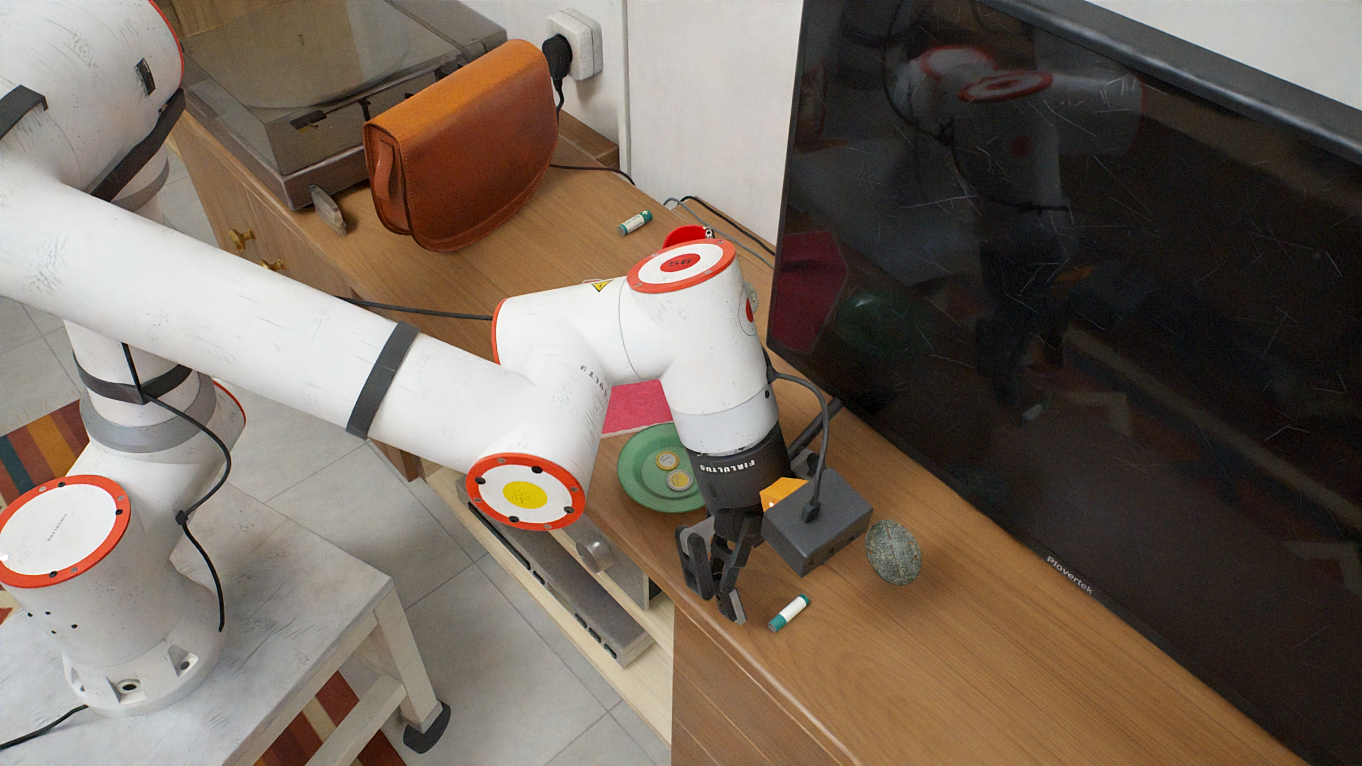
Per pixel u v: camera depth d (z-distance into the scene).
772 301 0.947
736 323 0.669
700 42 1.113
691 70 1.149
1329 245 0.518
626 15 1.187
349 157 1.219
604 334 0.679
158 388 0.852
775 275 0.923
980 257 0.712
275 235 1.325
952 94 0.663
